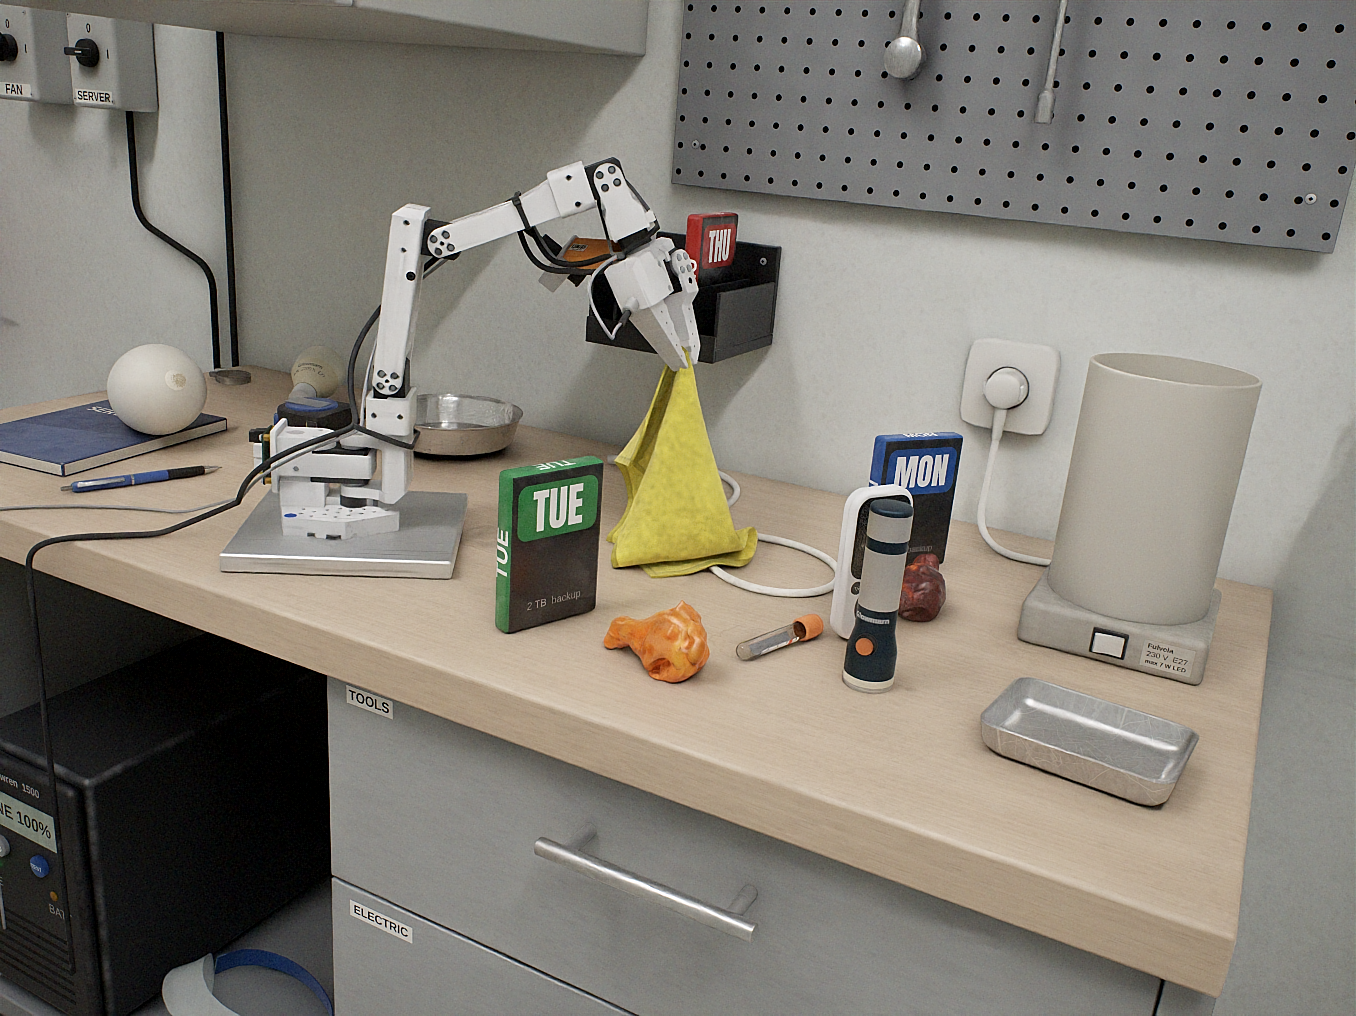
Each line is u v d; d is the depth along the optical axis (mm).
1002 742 697
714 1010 751
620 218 882
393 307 889
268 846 1333
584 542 838
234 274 1516
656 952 763
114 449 1110
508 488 781
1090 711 744
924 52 1009
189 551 918
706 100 1138
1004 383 1052
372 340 1445
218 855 1265
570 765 757
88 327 1695
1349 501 980
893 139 1062
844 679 783
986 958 648
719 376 1231
